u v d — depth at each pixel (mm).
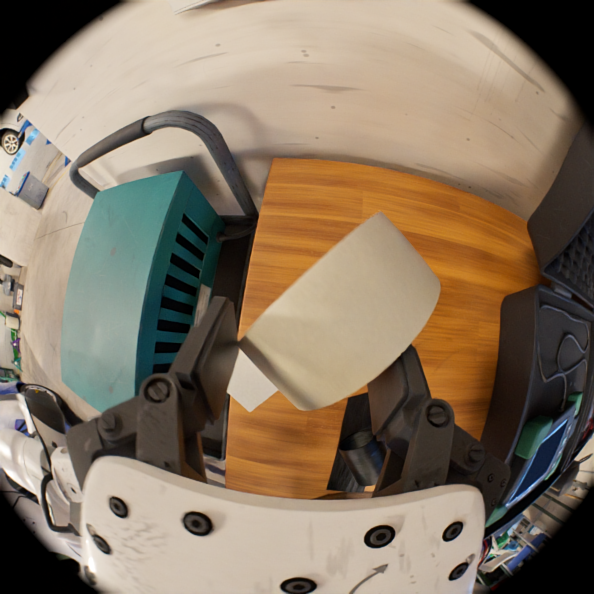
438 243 223
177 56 99
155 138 241
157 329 249
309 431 208
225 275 387
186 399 63
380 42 83
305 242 235
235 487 202
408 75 118
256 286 233
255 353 85
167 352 265
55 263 1373
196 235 299
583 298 107
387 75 129
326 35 89
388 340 68
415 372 66
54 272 1357
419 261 81
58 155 2173
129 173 319
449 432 50
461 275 216
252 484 202
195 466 59
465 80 82
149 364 225
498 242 216
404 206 233
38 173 1832
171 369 71
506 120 96
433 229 226
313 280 69
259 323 76
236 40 95
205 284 348
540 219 112
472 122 140
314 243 234
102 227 236
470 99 107
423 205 231
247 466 206
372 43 88
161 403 55
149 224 225
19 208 948
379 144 240
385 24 50
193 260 302
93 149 170
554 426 100
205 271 342
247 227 397
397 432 63
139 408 52
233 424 215
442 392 200
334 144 259
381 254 72
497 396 173
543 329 162
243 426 213
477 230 221
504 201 244
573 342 143
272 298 230
